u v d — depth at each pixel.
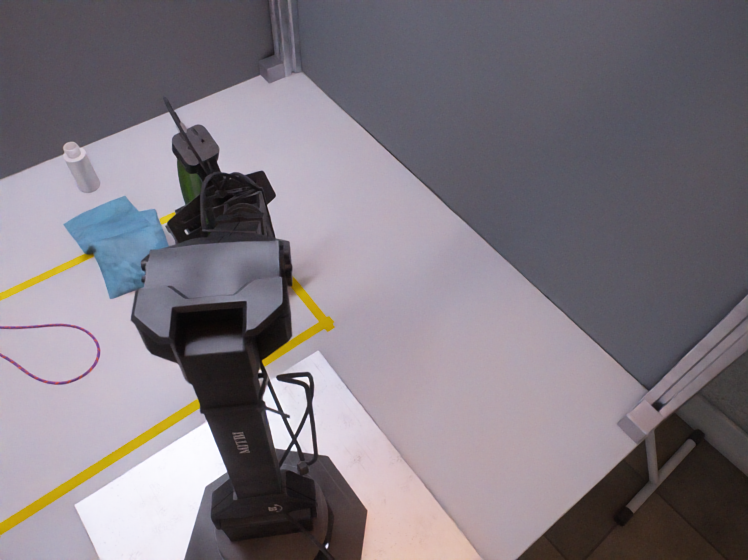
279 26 1.143
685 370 0.719
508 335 0.897
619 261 0.774
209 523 0.702
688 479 1.520
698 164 0.615
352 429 0.785
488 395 0.838
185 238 0.763
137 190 1.036
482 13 0.755
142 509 0.717
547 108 0.745
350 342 0.879
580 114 0.707
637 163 0.676
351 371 0.851
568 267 0.862
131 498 0.723
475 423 0.814
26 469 0.754
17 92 0.955
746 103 0.545
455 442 0.797
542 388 0.848
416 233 1.005
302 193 1.048
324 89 1.206
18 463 0.757
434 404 0.827
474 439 0.800
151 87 1.099
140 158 1.081
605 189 0.733
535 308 0.927
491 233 0.978
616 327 0.842
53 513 0.725
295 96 1.201
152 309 0.364
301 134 1.136
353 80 1.096
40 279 0.920
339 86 1.150
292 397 0.808
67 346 0.856
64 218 0.993
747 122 0.553
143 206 1.015
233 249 0.405
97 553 0.687
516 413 0.824
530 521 0.742
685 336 0.745
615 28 0.615
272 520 0.583
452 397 0.834
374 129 1.122
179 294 0.373
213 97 1.188
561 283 0.894
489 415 0.821
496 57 0.773
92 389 0.819
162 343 0.351
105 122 1.089
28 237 0.967
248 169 1.076
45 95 0.986
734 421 1.487
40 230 0.976
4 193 1.019
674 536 1.437
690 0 0.541
